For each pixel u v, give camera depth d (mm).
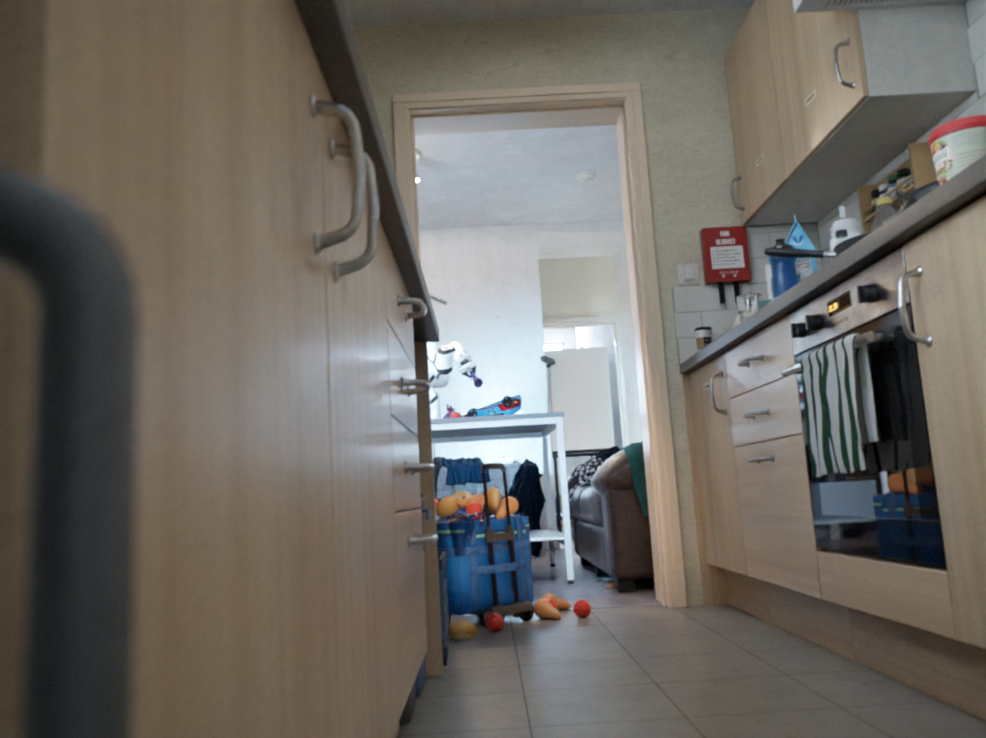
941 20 2297
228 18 502
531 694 1907
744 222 3314
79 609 142
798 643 2313
